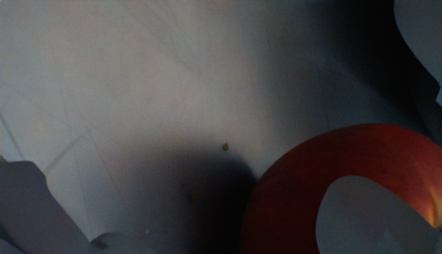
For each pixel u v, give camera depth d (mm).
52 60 295
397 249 260
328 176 320
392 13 441
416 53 257
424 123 458
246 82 363
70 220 178
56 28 297
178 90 336
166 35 332
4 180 183
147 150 324
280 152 376
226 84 354
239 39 361
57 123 296
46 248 170
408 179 320
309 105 391
